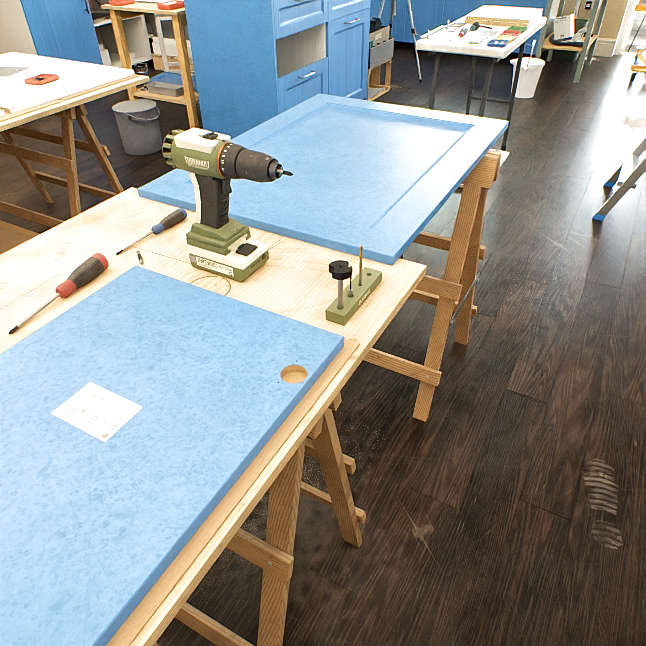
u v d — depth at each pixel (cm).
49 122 399.1
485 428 163.9
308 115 152.6
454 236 141.6
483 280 227.0
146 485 56.0
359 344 76.4
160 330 76.2
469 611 122.0
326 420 83.7
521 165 323.2
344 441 160.7
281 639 97.6
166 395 66.2
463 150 129.3
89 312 79.8
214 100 332.0
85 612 46.1
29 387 67.6
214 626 102.7
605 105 412.7
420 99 431.7
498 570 129.3
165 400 65.5
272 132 141.2
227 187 83.7
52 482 56.5
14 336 79.1
